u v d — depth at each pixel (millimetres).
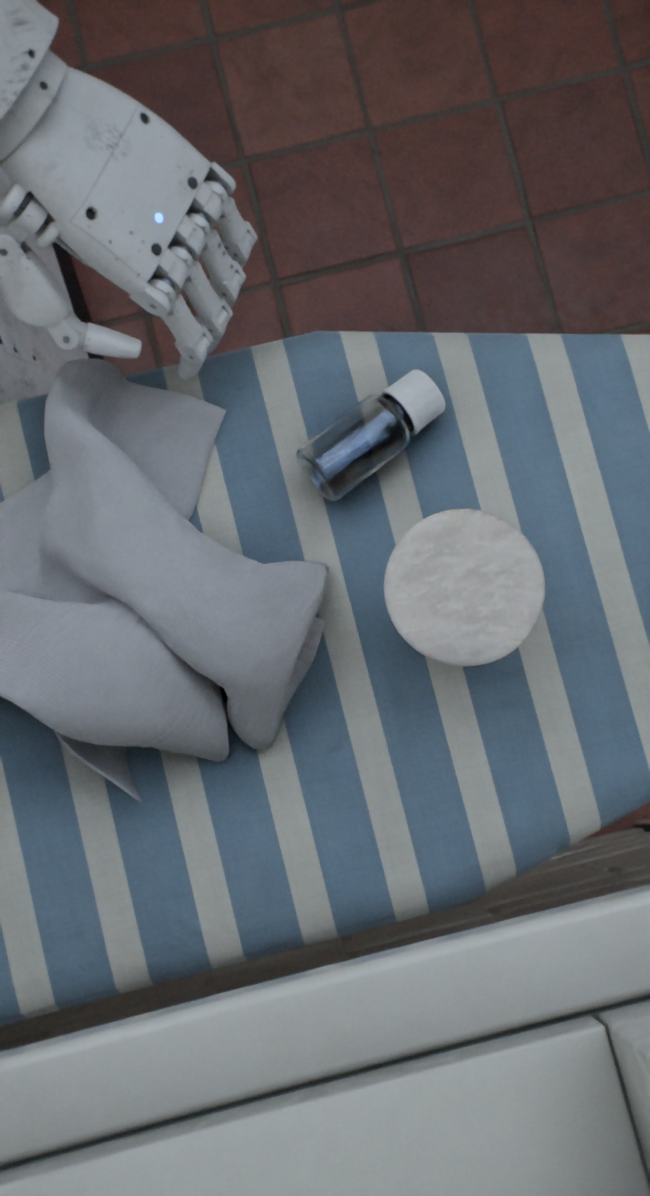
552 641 794
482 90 1788
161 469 802
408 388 782
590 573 799
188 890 775
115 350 727
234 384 812
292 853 778
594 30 1799
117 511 709
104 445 733
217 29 1796
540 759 785
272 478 805
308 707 788
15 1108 576
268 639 715
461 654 701
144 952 772
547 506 804
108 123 682
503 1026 581
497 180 1774
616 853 1387
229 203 735
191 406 804
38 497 799
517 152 1778
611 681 791
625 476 806
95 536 707
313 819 780
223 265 745
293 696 789
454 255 1761
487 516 711
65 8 1797
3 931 772
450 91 1787
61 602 709
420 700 789
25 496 800
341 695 789
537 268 1760
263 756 785
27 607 711
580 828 783
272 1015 581
